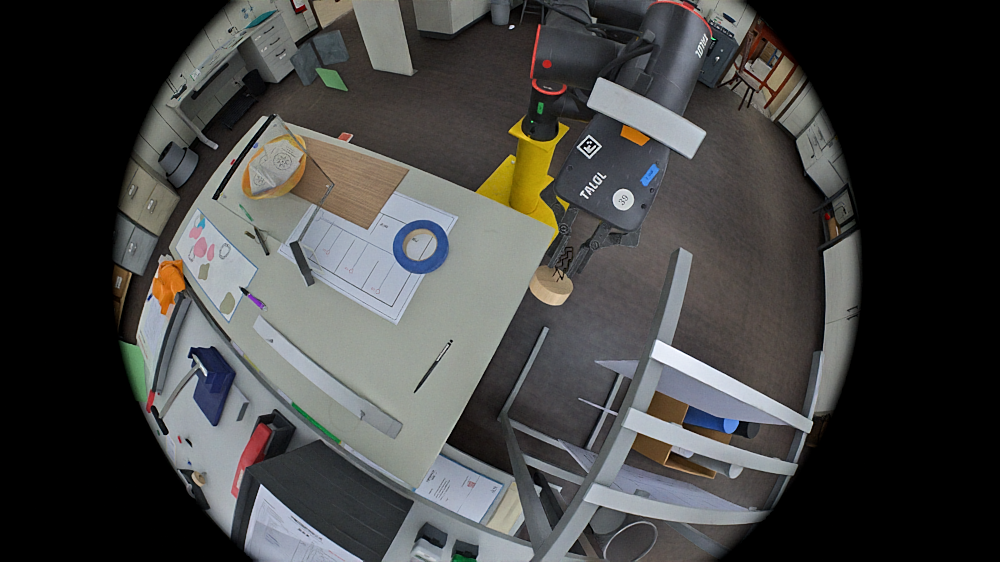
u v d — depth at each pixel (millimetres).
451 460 953
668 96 193
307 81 1956
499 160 1634
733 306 1335
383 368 546
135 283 1348
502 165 1606
